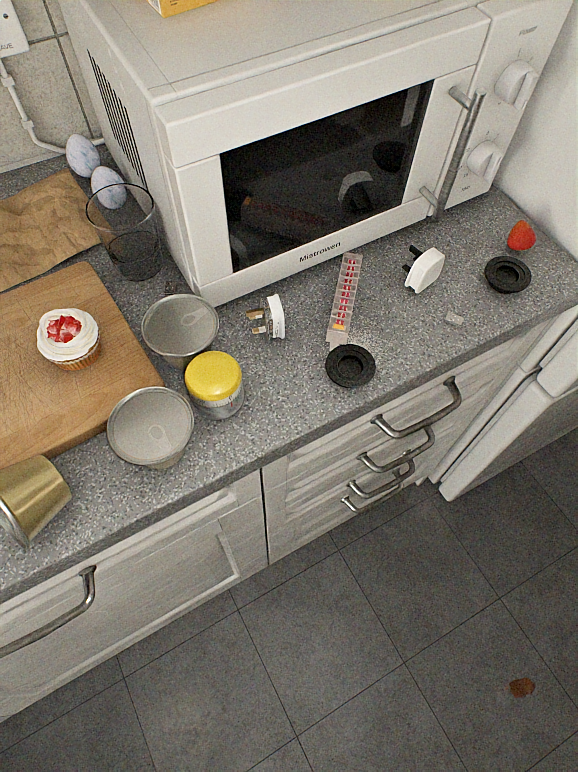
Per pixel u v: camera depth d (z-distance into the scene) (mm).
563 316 795
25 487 488
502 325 671
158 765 1186
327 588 1371
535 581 1391
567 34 616
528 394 944
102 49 523
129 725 1221
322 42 490
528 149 726
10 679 859
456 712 1246
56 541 531
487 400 1009
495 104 621
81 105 776
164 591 921
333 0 525
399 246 734
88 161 750
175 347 579
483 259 725
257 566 1182
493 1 533
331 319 622
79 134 738
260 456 580
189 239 546
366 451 858
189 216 519
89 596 608
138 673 1271
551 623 1343
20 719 1224
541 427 1117
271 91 457
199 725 1223
